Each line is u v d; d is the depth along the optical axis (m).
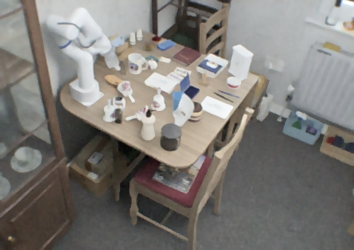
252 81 2.269
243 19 2.892
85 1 2.038
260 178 2.694
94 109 1.986
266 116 3.184
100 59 2.292
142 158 2.536
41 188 1.776
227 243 2.306
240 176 2.693
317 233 2.404
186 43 3.031
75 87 1.985
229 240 2.322
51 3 1.828
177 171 2.068
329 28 2.551
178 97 2.010
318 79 2.724
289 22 2.711
